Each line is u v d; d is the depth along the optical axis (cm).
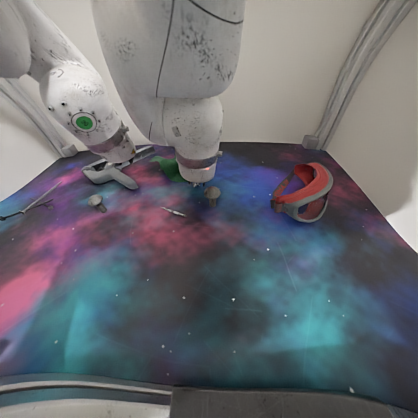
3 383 12.5
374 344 13.9
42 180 39.7
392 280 18.2
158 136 19.0
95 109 16.2
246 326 16.5
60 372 13.2
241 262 22.1
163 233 25.9
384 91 25.0
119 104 39.8
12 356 14.3
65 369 13.4
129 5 7.4
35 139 40.6
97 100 15.8
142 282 20.3
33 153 40.3
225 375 13.2
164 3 6.4
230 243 24.3
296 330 15.7
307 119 41.6
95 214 29.3
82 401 9.9
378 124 26.5
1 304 17.6
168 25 7.2
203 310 17.9
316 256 22.0
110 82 35.0
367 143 29.6
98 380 12.2
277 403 9.2
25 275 20.2
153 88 11.6
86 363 13.6
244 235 25.2
